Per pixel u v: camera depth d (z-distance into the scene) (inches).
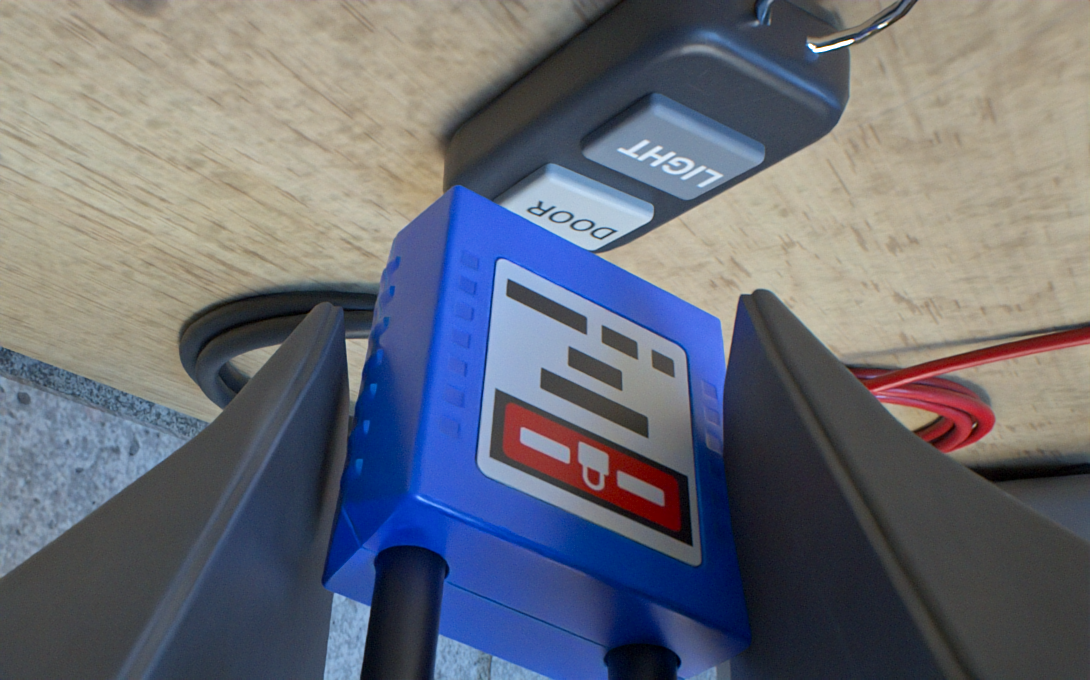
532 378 3.66
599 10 4.99
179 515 2.82
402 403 3.47
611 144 5.18
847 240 6.99
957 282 7.47
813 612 2.80
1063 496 11.21
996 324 8.12
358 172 6.71
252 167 6.78
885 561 2.32
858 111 5.59
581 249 4.22
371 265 8.08
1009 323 8.09
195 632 2.61
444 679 17.27
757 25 4.59
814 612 2.79
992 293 7.60
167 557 2.65
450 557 3.35
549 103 5.21
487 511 3.21
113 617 2.46
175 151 6.67
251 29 5.38
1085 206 6.45
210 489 2.92
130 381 11.78
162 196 7.29
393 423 3.45
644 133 5.06
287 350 3.68
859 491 2.56
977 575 2.22
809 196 6.48
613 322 4.05
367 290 8.57
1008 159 5.97
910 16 4.90
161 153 6.71
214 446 3.14
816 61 4.77
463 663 17.74
